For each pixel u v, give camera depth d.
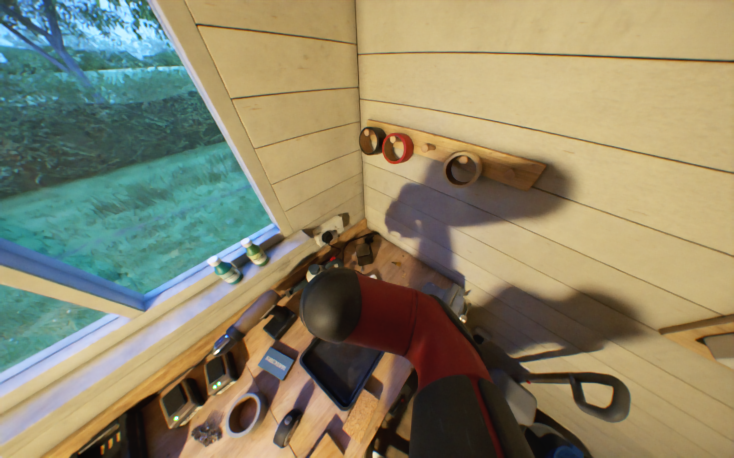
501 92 0.337
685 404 0.407
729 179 0.217
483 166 0.428
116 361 0.337
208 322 0.523
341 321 0.172
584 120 0.283
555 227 0.406
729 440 0.380
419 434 0.100
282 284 0.693
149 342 0.367
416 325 0.175
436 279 0.793
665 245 0.294
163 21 0.240
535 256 0.479
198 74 0.281
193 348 0.504
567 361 0.601
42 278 0.247
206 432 0.413
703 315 0.305
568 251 0.414
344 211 0.820
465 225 0.585
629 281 0.359
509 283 0.592
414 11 0.347
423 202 0.653
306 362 0.544
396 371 0.541
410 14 0.354
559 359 0.622
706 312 0.300
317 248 0.794
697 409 0.394
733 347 0.268
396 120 0.531
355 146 0.669
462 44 0.331
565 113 0.294
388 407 0.476
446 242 0.689
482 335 0.824
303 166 0.538
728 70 0.181
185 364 0.503
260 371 0.525
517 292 0.589
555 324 0.553
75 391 0.299
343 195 0.759
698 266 0.278
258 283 0.615
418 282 0.781
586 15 0.224
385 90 0.495
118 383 0.394
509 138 0.372
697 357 0.343
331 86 0.475
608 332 0.449
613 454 0.710
